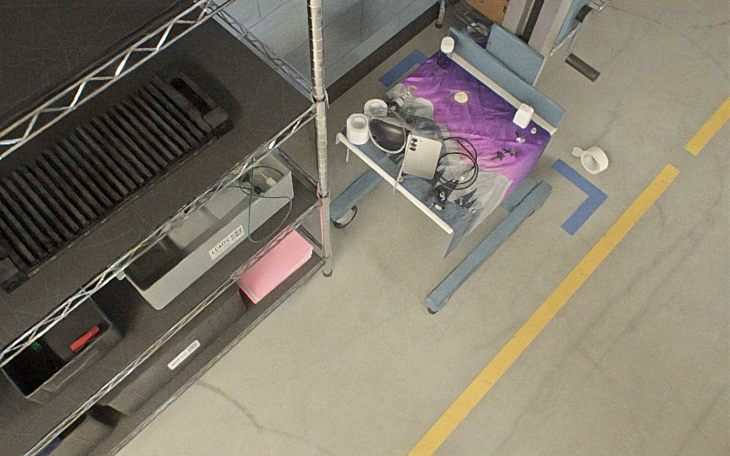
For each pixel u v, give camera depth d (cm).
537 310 204.3
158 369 161.9
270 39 181.3
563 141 232.5
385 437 185.9
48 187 109.2
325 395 190.3
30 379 133.8
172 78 117.8
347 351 196.2
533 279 208.9
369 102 154.4
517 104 162.4
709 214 222.0
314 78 115.5
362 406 189.4
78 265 105.1
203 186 112.3
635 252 214.6
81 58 73.4
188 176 113.0
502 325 201.8
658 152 232.2
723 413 192.9
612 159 230.1
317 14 100.9
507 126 159.2
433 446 185.2
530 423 189.3
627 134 235.0
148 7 77.0
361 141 154.1
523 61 153.4
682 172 228.9
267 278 184.3
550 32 143.9
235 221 139.8
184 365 174.0
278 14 176.3
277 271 185.4
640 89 244.1
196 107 119.3
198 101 119.9
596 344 200.4
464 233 159.1
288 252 188.0
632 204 222.3
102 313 132.8
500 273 209.4
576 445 187.1
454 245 160.2
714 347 201.6
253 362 193.6
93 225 106.5
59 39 74.4
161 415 185.9
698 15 261.7
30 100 71.1
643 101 241.8
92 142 111.9
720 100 243.5
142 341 139.4
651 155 231.5
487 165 154.1
